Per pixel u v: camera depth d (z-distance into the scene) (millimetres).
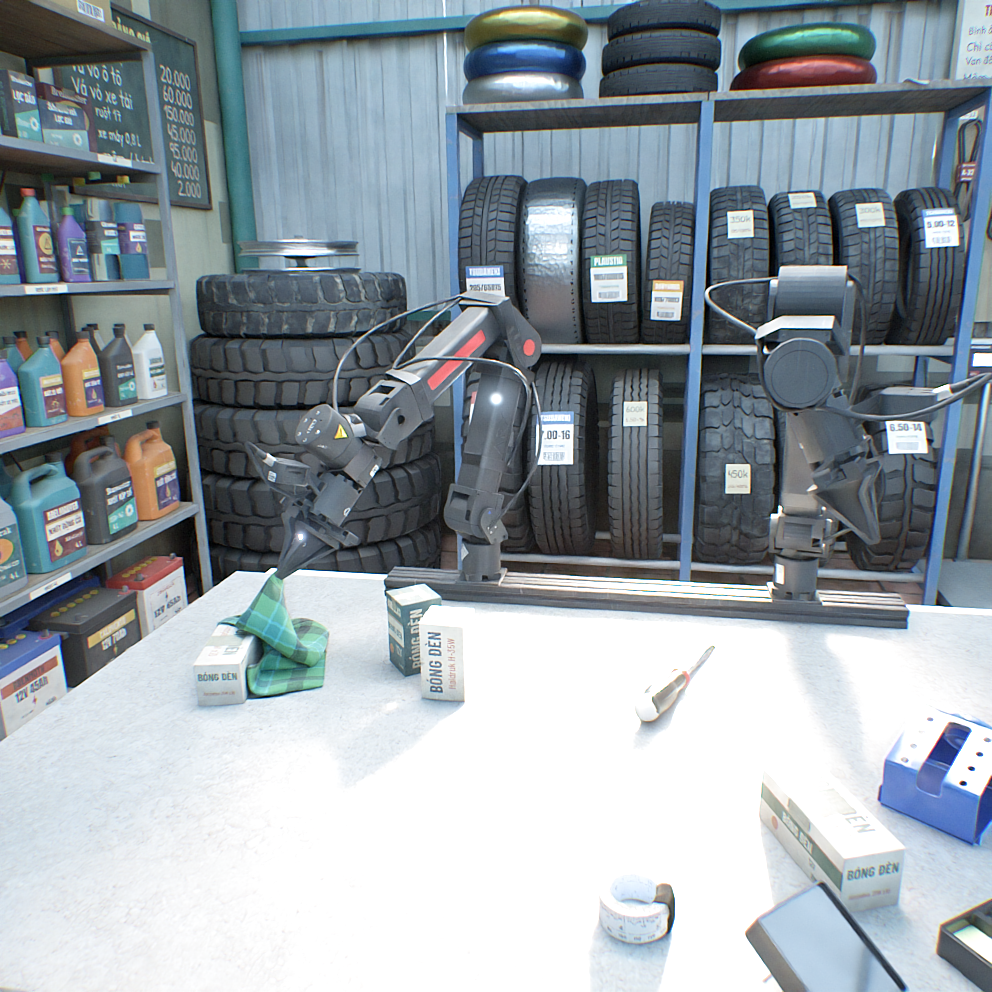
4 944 657
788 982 574
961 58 3165
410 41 3610
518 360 1237
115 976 626
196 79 3484
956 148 3246
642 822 789
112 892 710
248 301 2881
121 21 3000
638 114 2945
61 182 2633
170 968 632
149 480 2633
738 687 1037
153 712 998
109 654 2455
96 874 732
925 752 783
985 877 713
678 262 2830
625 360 3716
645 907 649
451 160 2912
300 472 1046
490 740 929
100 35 2311
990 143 2589
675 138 3515
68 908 693
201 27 3535
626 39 2765
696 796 826
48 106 2175
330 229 3910
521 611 1273
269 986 615
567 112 2886
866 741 917
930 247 2677
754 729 943
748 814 798
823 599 1224
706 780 852
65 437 2819
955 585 3176
